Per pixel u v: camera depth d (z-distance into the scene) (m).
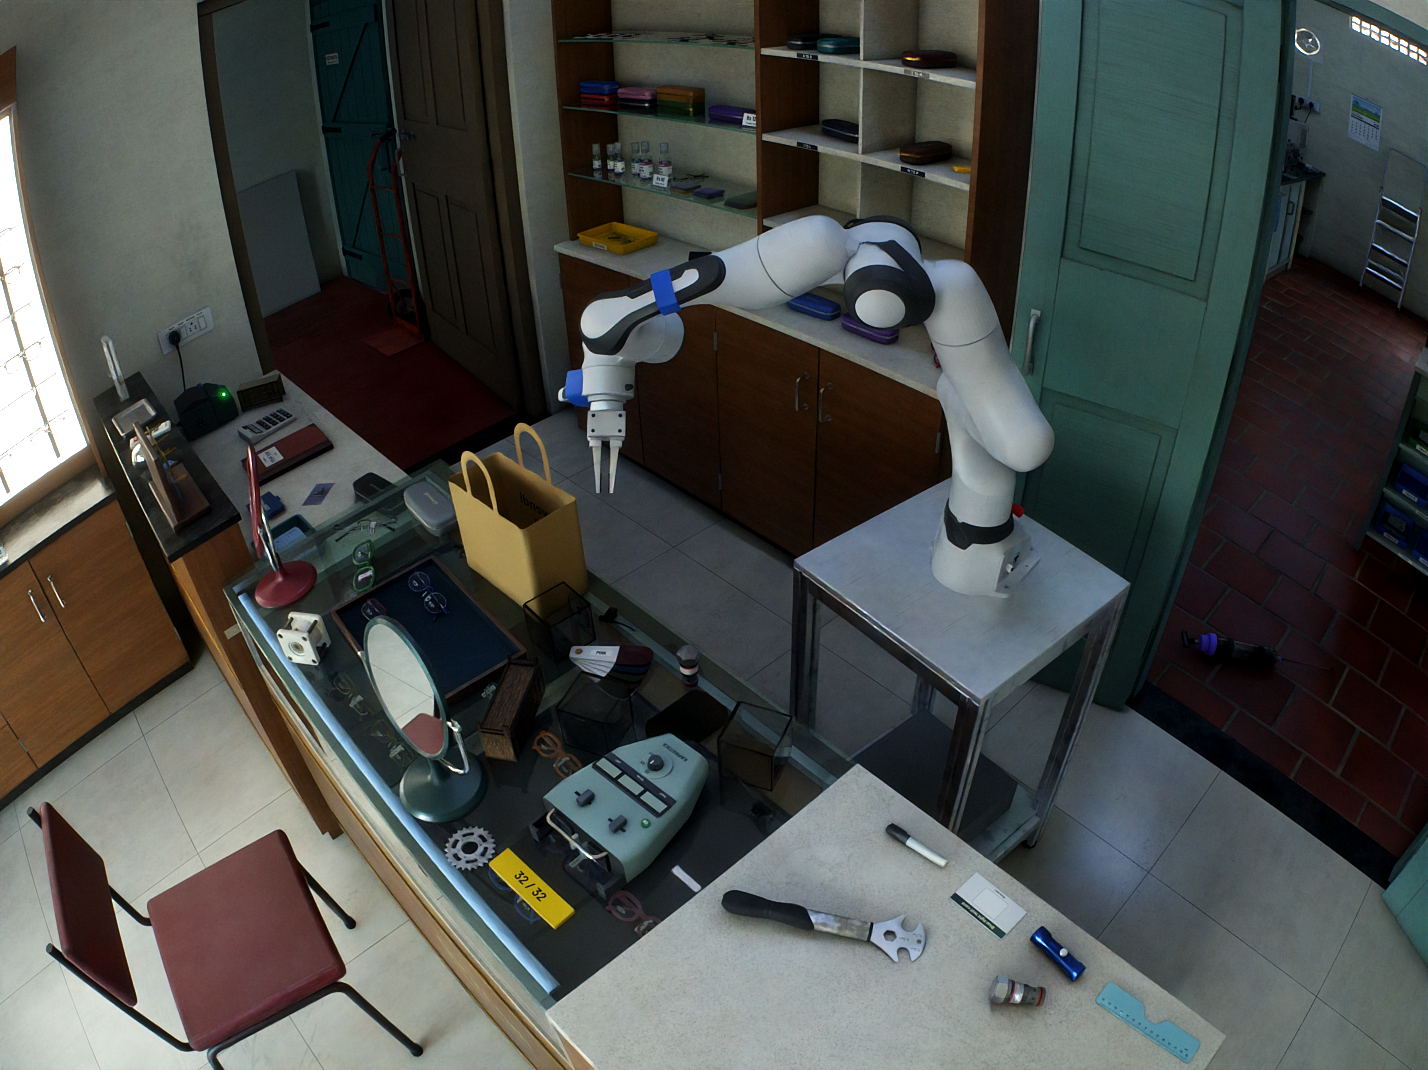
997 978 1.065
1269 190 1.481
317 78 4.133
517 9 2.471
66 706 2.378
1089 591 1.657
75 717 2.423
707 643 2.805
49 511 2.161
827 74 2.089
